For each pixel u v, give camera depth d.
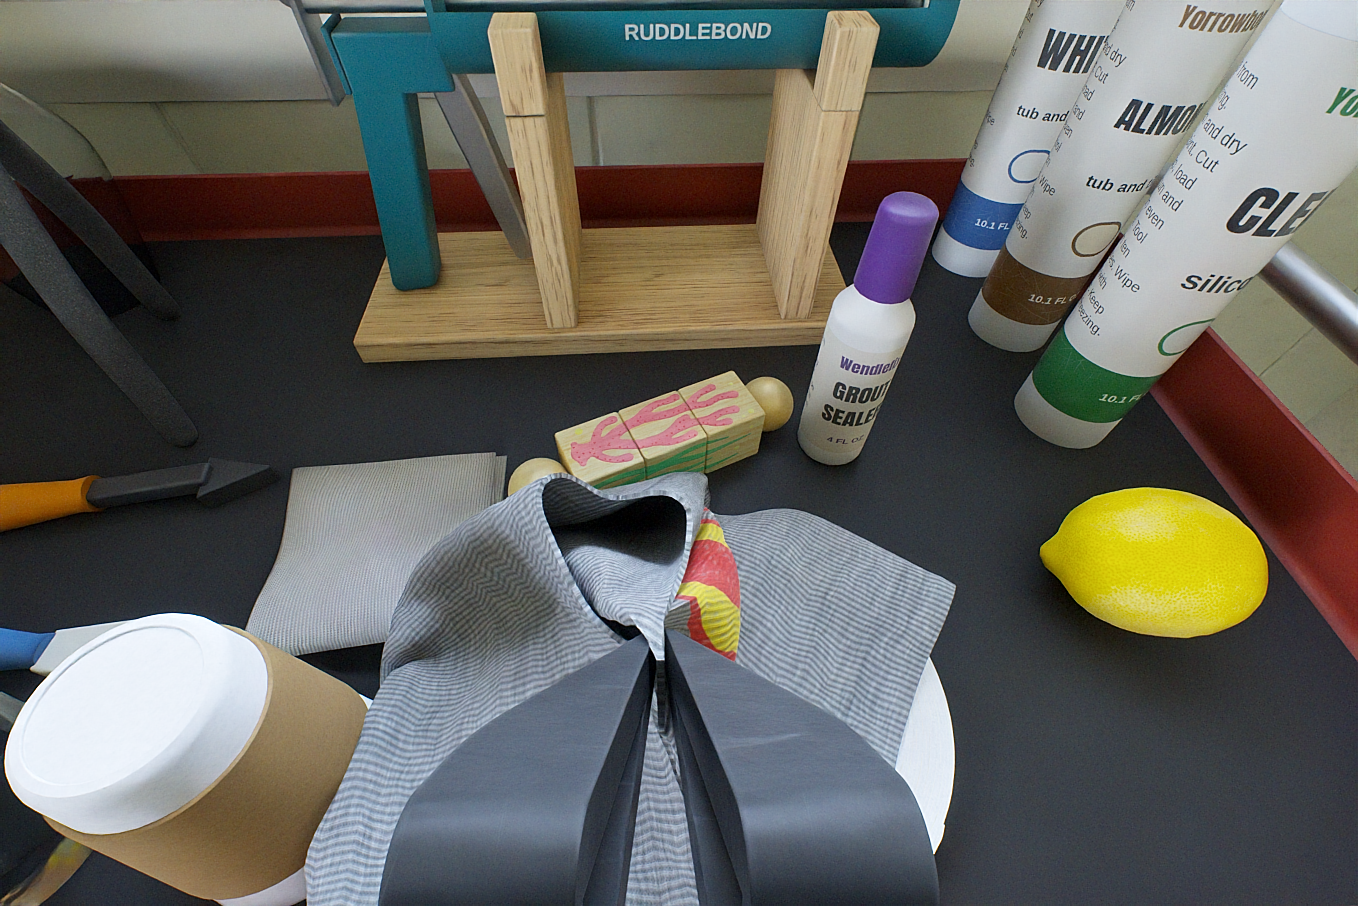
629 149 0.469
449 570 0.220
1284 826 0.216
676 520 0.235
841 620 0.219
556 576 0.174
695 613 0.154
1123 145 0.273
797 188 0.311
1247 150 0.208
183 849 0.143
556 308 0.340
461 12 0.247
